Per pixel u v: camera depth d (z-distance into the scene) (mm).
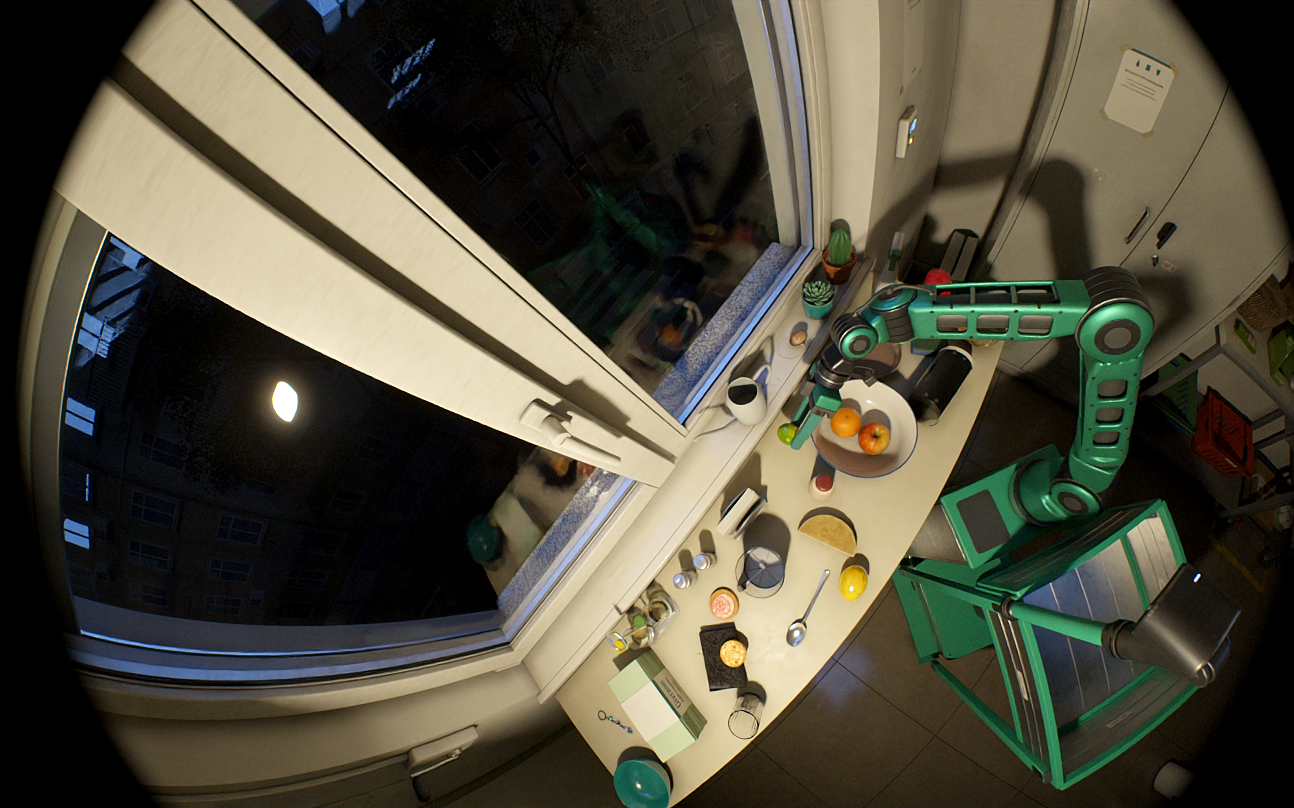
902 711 920
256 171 95
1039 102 544
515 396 311
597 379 413
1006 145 782
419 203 184
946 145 979
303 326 149
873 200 598
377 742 294
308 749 203
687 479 719
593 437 437
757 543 710
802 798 888
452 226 210
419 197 181
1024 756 273
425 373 232
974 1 436
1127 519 318
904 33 342
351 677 301
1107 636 160
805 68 381
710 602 684
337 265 150
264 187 103
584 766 1049
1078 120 357
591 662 734
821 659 550
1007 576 465
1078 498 375
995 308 322
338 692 268
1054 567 374
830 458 680
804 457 746
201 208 72
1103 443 304
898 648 1047
